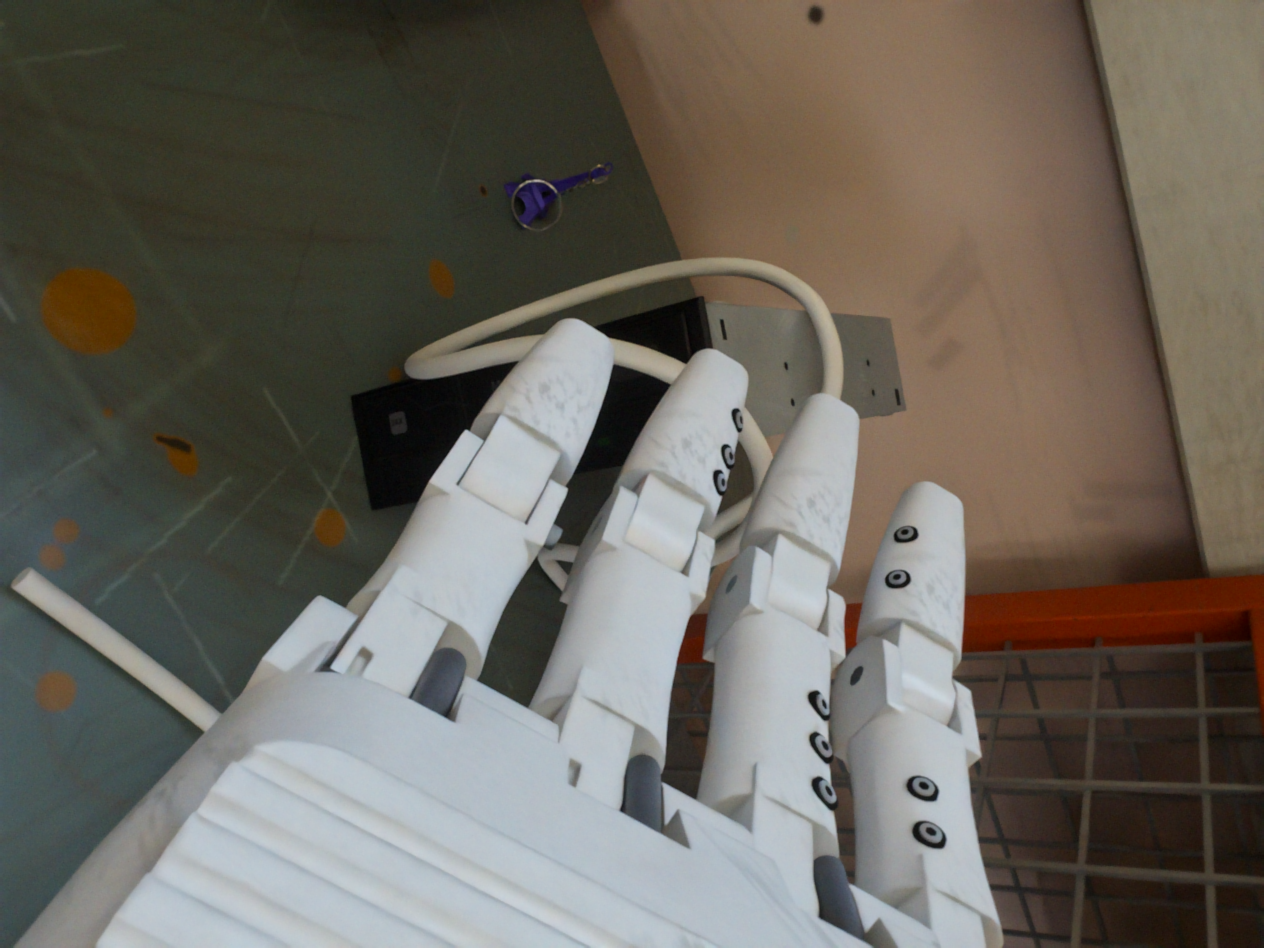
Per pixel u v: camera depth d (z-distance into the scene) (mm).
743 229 605
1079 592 559
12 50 259
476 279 407
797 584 124
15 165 256
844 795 832
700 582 113
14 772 235
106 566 261
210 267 301
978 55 498
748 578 121
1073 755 703
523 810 61
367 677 77
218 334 300
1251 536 518
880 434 637
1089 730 485
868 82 528
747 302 630
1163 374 498
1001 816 765
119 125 282
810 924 70
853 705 122
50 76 267
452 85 412
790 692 105
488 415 116
